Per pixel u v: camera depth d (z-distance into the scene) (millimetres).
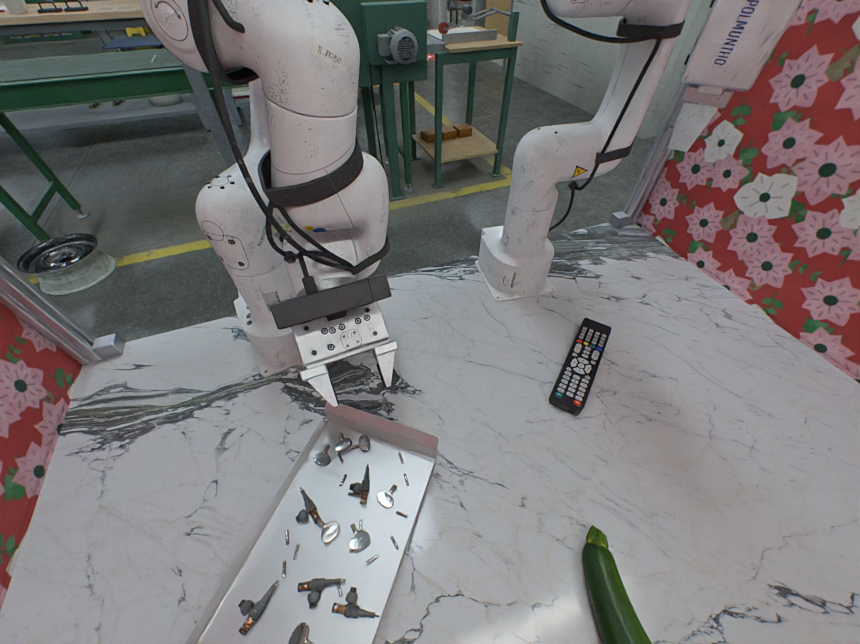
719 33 225
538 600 373
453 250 2148
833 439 490
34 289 491
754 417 512
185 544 408
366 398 535
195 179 2774
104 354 579
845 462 469
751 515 427
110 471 464
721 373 563
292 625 359
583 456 475
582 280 714
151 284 1949
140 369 572
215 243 420
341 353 426
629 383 551
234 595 376
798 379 555
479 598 374
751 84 233
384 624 361
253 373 566
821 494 442
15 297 470
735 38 223
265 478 457
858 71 466
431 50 2074
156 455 478
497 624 360
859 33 456
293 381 556
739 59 228
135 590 380
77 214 2435
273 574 388
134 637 354
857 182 494
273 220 303
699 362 578
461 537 412
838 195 515
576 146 503
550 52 4010
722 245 681
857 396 535
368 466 461
